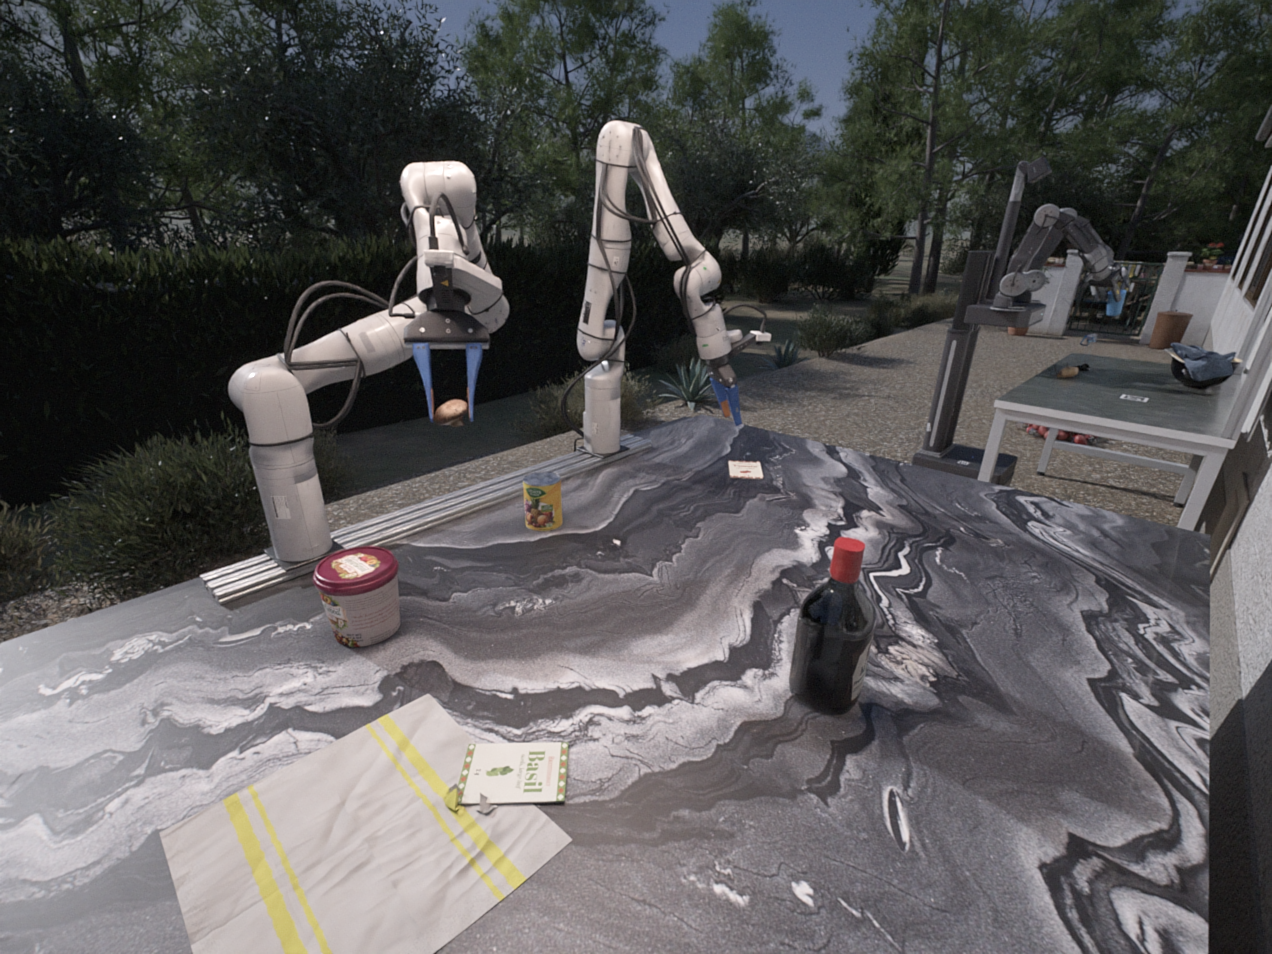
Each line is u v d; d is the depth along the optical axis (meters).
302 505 1.020
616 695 0.794
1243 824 1.121
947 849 0.602
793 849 0.599
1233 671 1.518
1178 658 0.883
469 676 0.824
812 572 1.092
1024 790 0.667
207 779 0.664
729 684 0.817
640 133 1.243
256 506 2.656
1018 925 0.536
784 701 0.789
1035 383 2.690
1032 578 1.084
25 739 0.712
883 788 0.667
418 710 0.763
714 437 1.805
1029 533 1.249
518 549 1.154
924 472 1.564
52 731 0.724
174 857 0.581
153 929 0.522
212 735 0.722
